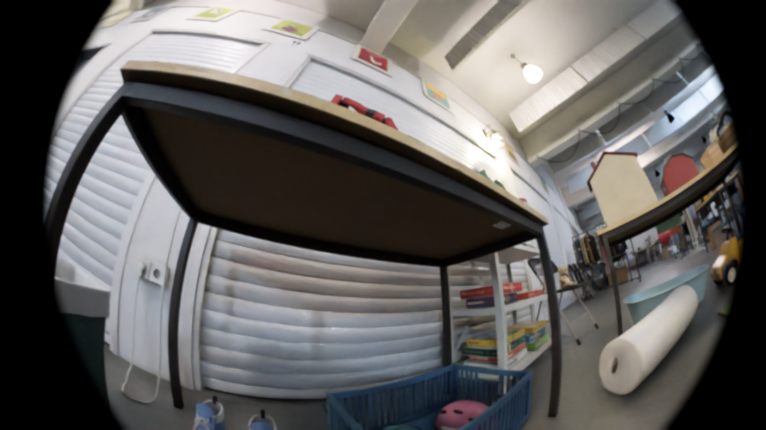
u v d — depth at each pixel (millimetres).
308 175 357
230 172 328
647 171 3612
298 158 312
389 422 430
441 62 2902
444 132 2102
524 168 3542
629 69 1570
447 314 867
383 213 507
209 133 229
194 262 525
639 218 579
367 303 912
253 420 192
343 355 742
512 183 2646
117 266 260
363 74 1700
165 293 400
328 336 748
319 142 235
